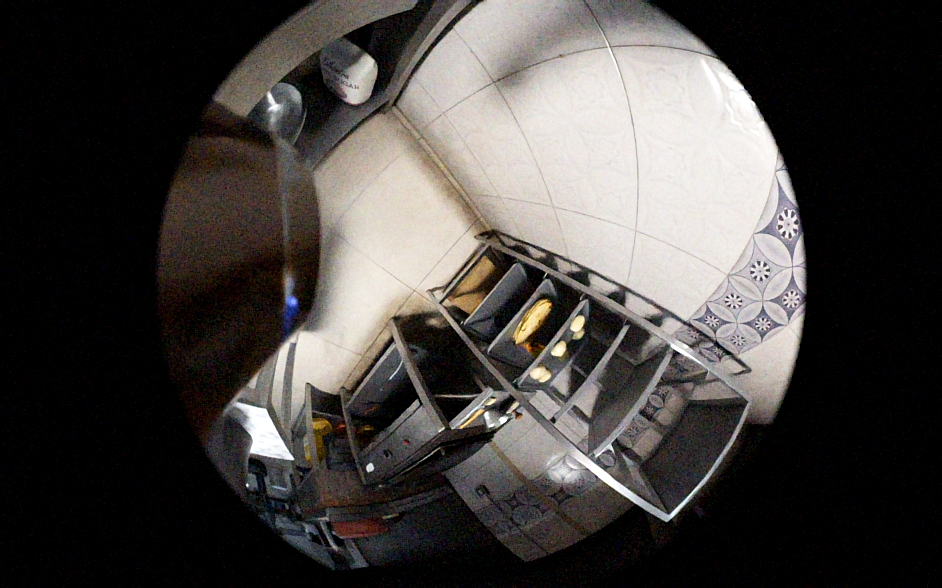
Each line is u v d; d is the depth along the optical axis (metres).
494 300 0.951
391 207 0.835
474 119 0.467
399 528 0.627
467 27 0.154
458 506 0.740
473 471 0.917
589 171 0.374
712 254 0.208
